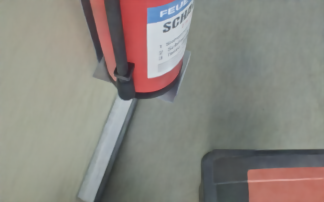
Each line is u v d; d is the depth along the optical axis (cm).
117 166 123.9
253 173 75.9
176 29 46.5
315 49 144.1
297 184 74.4
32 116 46.5
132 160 124.9
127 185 121.7
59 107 55.8
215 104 133.5
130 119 130.2
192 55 140.4
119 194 120.5
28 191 53.0
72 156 72.0
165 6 39.7
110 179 122.2
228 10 148.9
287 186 74.4
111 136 97.2
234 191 76.5
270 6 150.7
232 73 138.4
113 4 35.1
